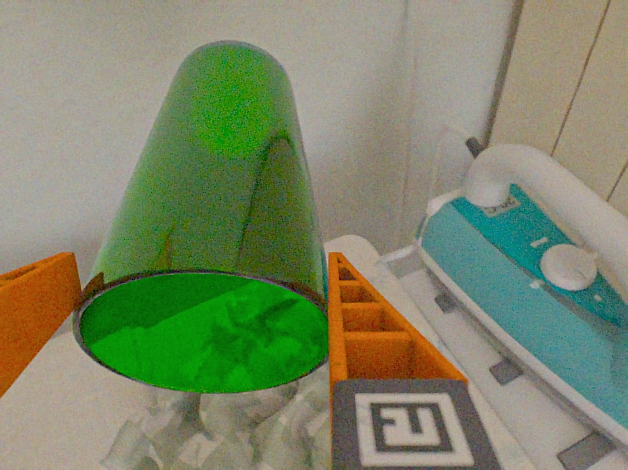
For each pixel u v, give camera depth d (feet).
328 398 1.126
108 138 1.732
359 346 0.302
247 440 1.079
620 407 1.115
